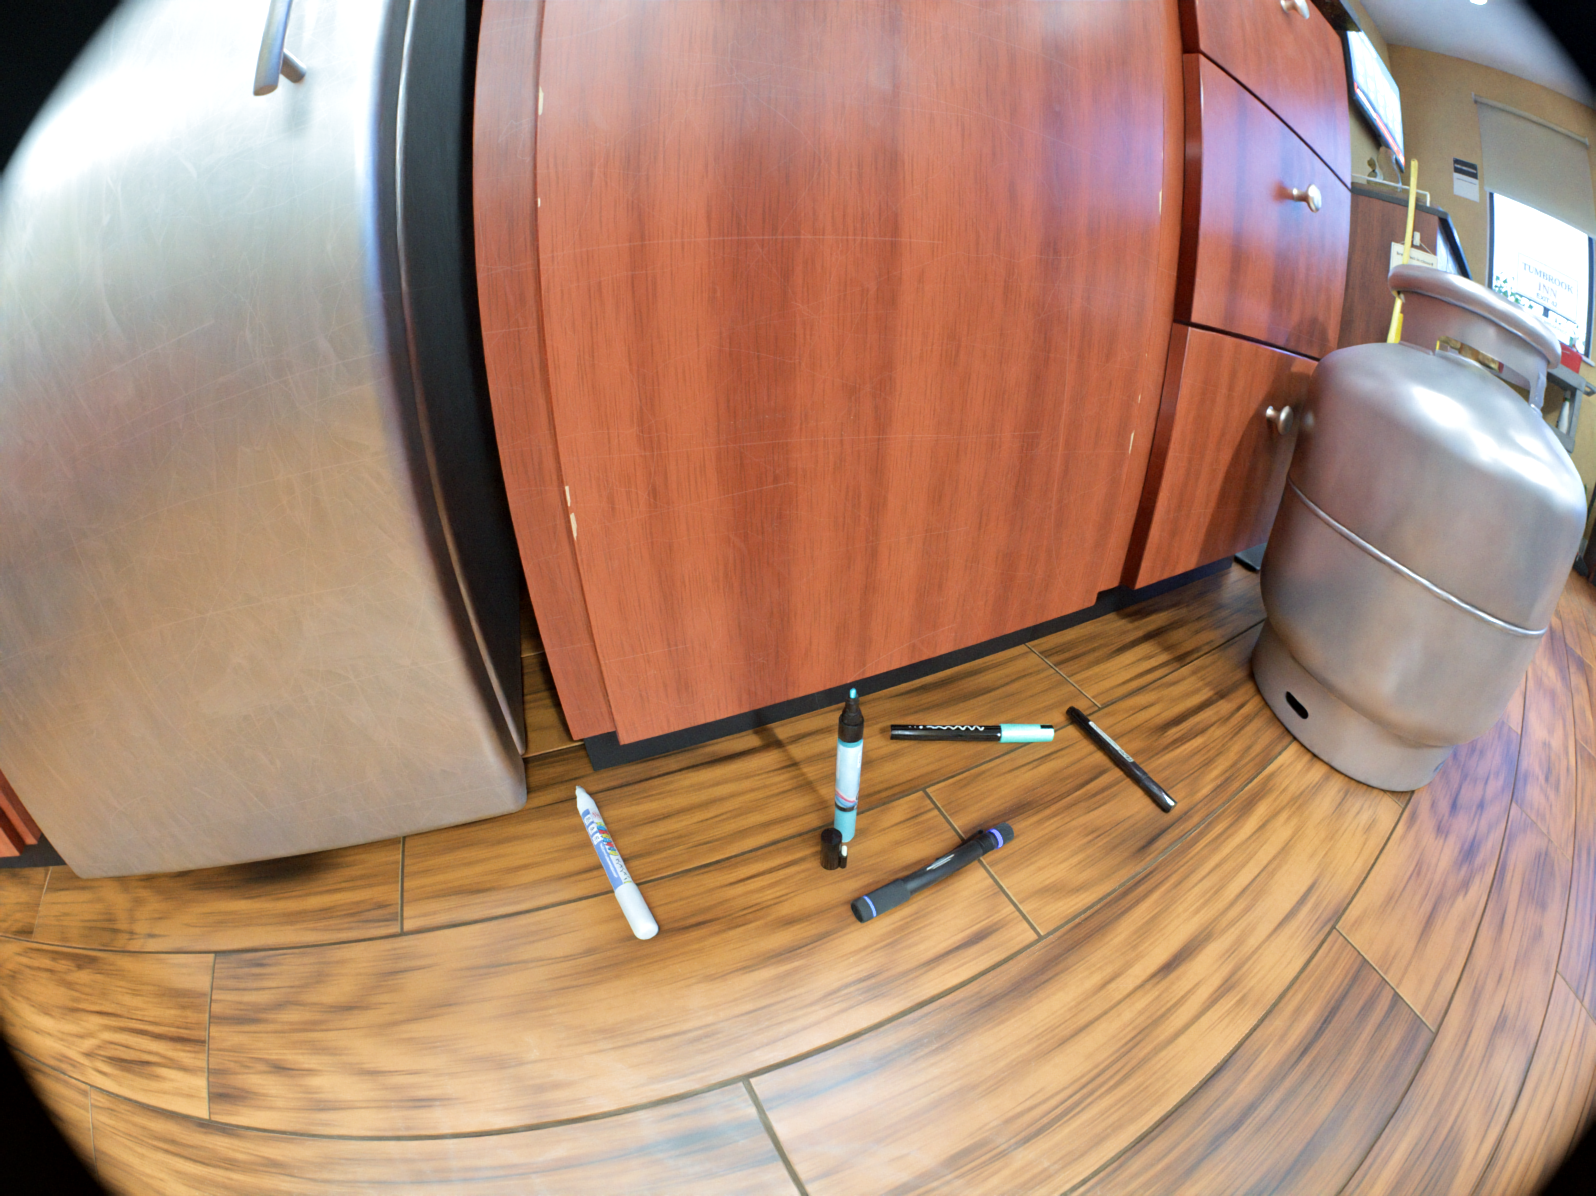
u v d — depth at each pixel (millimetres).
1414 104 1065
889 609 374
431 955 290
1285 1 214
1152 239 315
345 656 253
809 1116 236
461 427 381
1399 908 278
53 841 135
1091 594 467
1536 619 226
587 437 245
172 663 192
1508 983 160
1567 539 186
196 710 210
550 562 284
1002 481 362
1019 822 413
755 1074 258
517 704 427
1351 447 349
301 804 272
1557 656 532
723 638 330
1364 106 998
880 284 265
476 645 324
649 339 235
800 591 337
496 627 411
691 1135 221
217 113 85
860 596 358
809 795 439
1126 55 231
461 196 380
